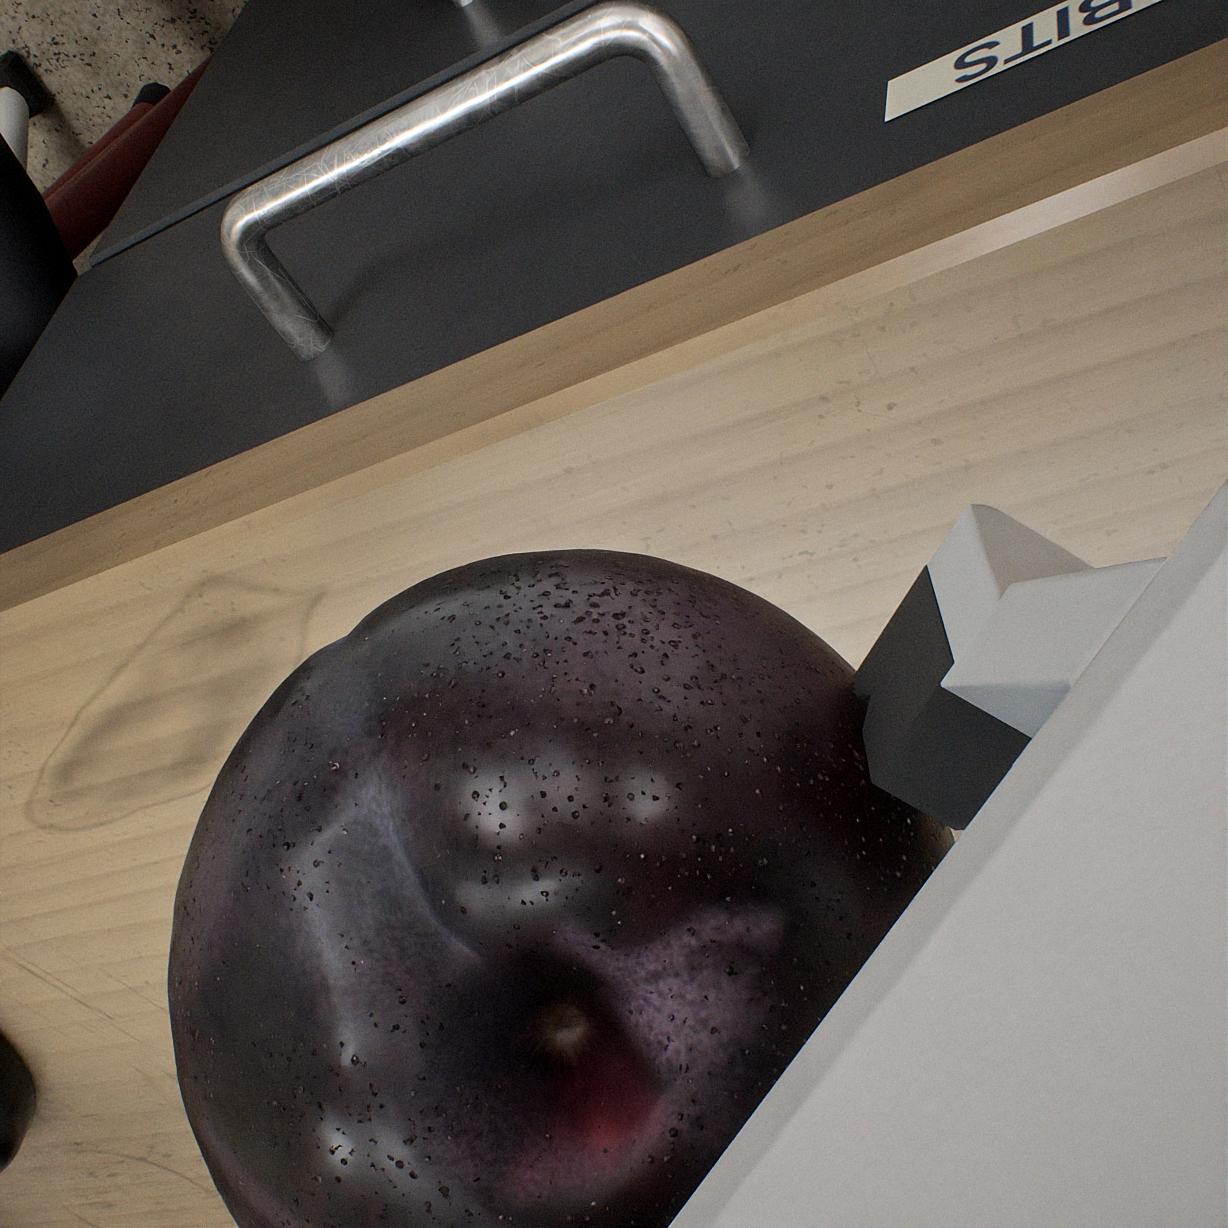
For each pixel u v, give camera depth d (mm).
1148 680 59
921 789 105
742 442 278
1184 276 242
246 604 329
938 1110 59
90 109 1144
